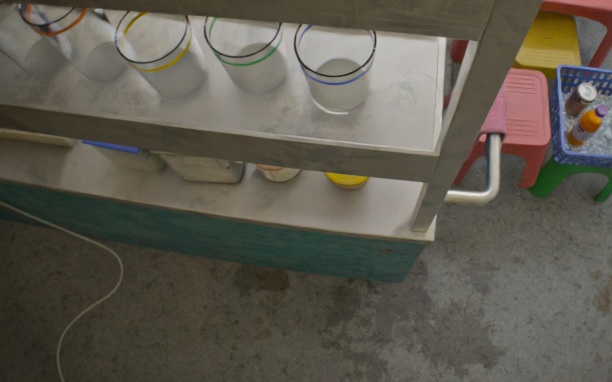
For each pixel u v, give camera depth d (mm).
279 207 751
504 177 1674
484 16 243
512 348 1427
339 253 934
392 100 524
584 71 1429
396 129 510
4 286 1451
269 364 1393
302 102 521
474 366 1403
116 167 770
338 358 1408
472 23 250
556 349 1425
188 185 762
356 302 1484
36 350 1370
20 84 523
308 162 475
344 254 938
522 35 264
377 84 532
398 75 538
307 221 743
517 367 1402
